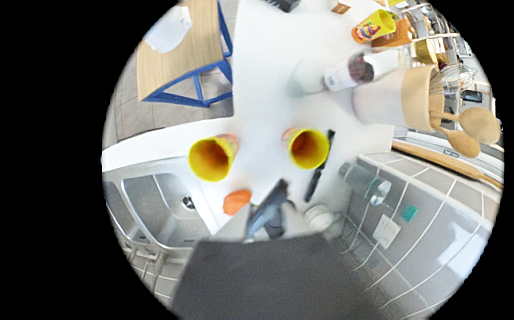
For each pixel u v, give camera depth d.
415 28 1.120
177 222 0.418
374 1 0.221
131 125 0.536
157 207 0.331
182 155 0.241
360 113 0.348
